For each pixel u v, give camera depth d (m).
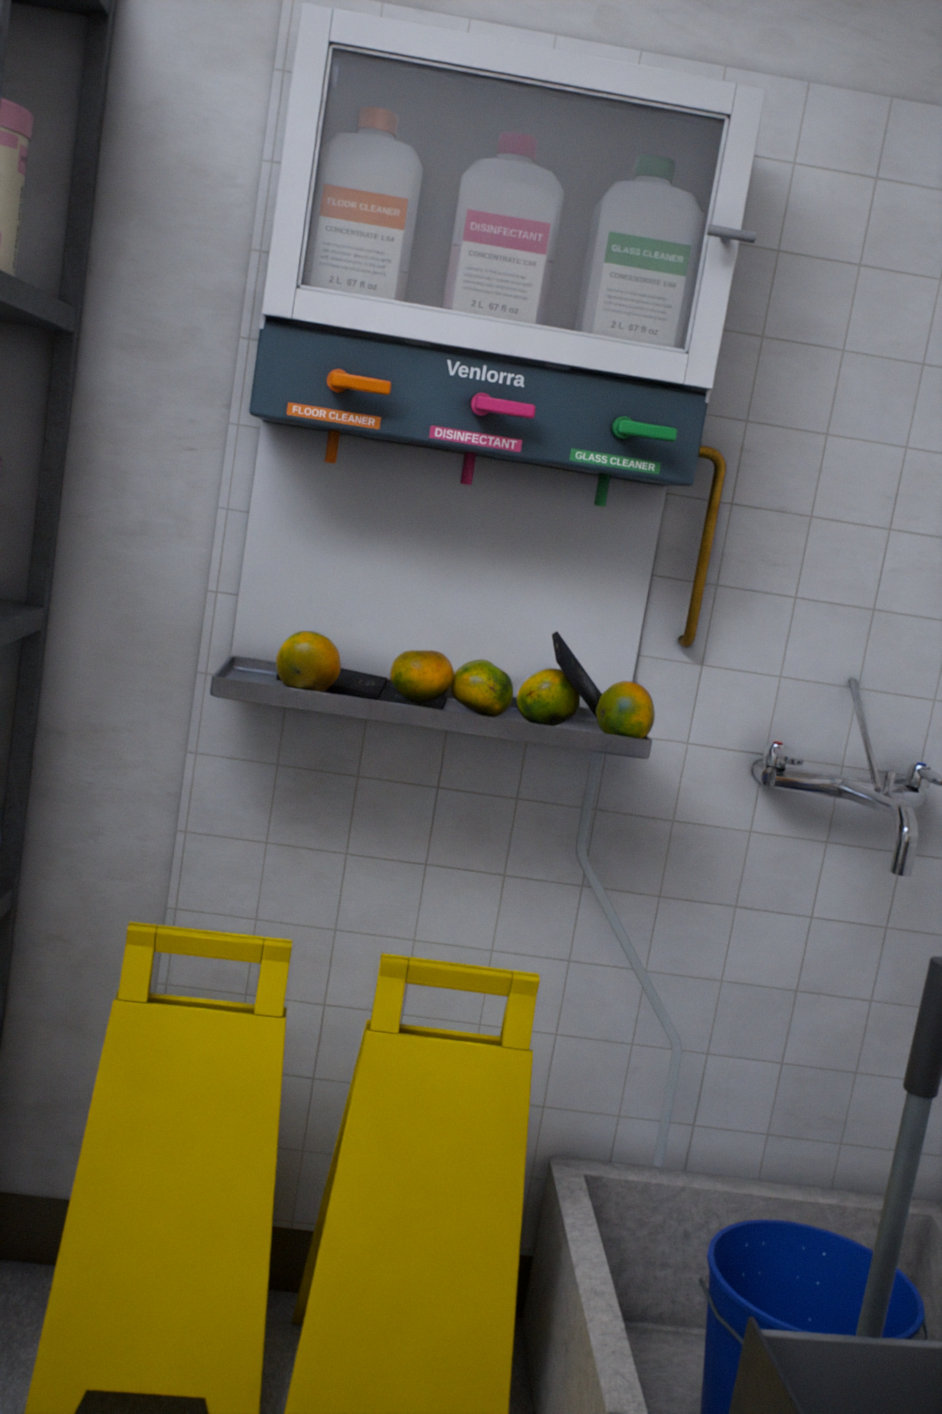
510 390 1.641
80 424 1.793
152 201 1.753
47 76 1.722
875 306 1.816
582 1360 1.585
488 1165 1.707
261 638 1.836
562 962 1.940
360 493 1.812
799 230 1.795
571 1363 1.639
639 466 1.663
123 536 1.819
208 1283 1.673
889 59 1.775
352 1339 1.682
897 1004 1.978
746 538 1.857
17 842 1.839
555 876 1.919
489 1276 1.700
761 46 1.763
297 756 1.871
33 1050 1.926
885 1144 2.012
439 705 1.752
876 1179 2.020
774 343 1.817
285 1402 1.765
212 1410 1.667
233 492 1.810
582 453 1.657
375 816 1.891
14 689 1.844
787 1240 1.843
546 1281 1.863
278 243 1.586
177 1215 1.672
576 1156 1.988
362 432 1.641
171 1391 1.661
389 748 1.877
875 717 1.907
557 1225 1.844
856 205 1.794
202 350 1.786
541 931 1.931
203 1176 1.678
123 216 1.754
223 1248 1.677
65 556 1.819
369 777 1.881
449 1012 1.942
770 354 1.819
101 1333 1.653
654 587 1.861
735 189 1.605
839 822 1.929
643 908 1.933
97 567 1.824
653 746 1.896
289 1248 1.989
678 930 1.942
